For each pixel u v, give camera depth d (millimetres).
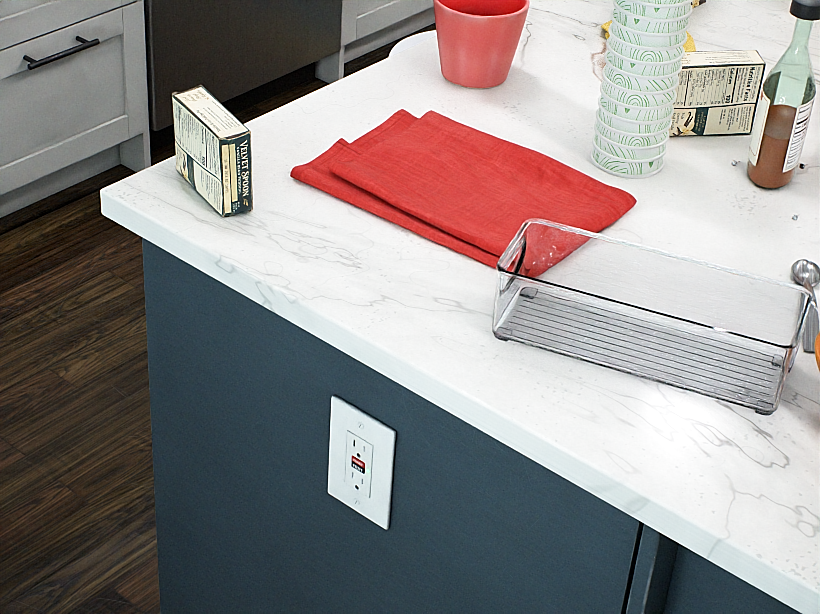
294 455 1525
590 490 1218
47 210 3168
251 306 1467
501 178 1551
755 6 1980
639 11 1484
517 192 1528
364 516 1490
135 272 3001
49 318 2857
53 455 2540
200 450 1638
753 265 1462
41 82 2968
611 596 1300
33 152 3029
